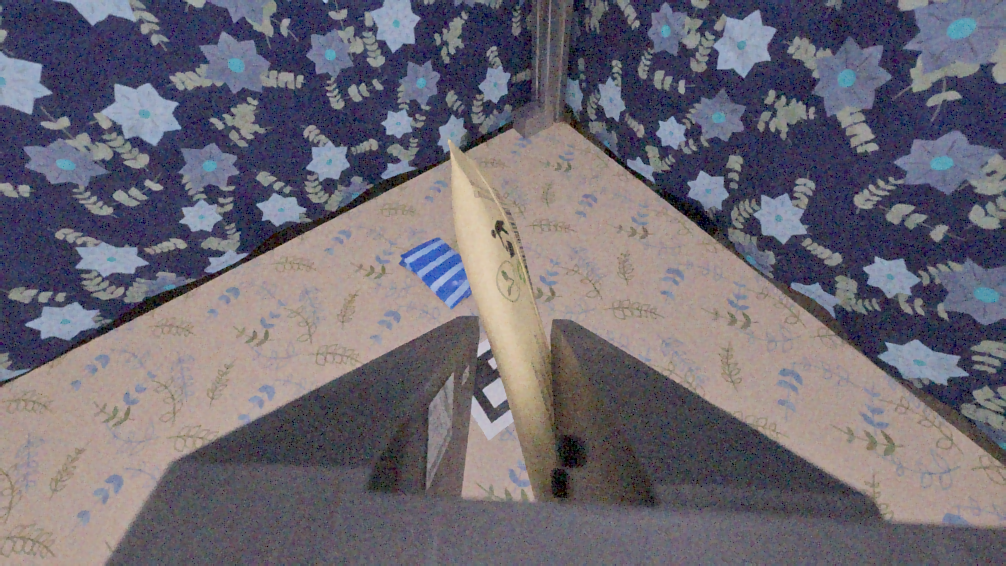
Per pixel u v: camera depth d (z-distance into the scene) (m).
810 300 1.223
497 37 0.533
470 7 0.482
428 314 0.475
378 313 0.480
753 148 0.423
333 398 0.051
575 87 0.618
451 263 0.490
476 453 0.389
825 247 0.402
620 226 0.528
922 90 0.280
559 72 0.572
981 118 0.267
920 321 0.355
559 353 0.105
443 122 0.572
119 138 0.371
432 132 0.572
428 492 0.058
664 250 0.503
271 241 0.743
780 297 0.458
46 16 0.300
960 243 0.311
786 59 0.355
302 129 0.466
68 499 0.389
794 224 0.411
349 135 0.518
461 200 0.109
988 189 0.285
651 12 0.424
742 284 0.470
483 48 0.532
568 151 0.613
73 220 0.401
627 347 0.437
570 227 0.532
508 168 0.601
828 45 0.320
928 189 0.313
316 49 0.425
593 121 0.610
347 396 0.052
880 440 0.373
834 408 0.390
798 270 0.441
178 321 0.492
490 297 0.110
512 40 0.554
